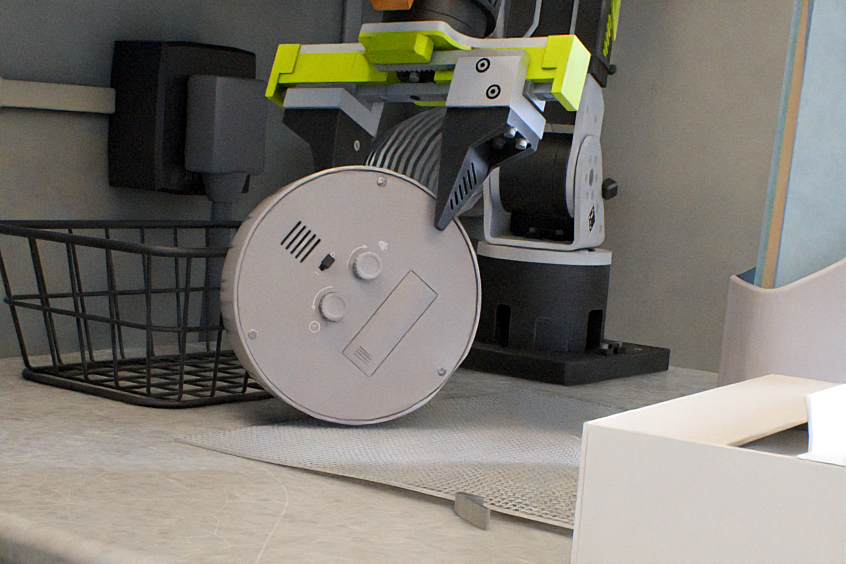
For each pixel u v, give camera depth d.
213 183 1.277
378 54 0.852
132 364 1.016
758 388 0.609
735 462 0.482
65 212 1.271
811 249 0.718
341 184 0.830
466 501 0.667
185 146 1.273
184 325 0.854
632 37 1.420
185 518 0.637
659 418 0.525
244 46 1.396
